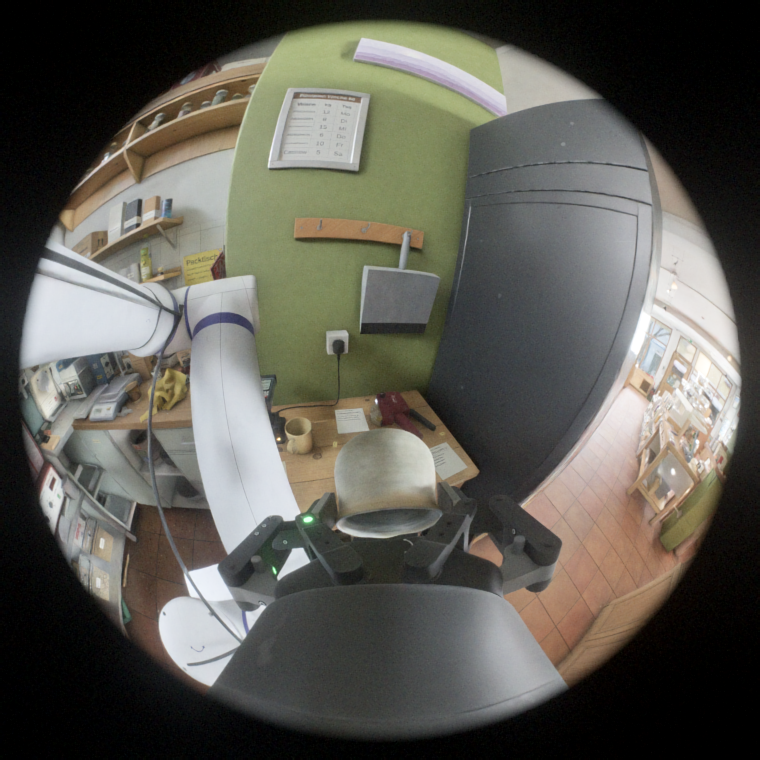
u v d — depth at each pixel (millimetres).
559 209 246
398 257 604
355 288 621
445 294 729
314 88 163
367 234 522
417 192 490
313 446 604
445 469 580
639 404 2901
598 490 1176
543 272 350
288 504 231
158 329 201
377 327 678
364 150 369
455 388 742
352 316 669
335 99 217
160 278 567
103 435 372
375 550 70
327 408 771
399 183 460
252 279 339
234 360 268
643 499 832
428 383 947
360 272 597
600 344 255
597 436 1879
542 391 408
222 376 244
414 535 80
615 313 211
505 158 295
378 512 177
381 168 418
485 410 603
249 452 223
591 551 696
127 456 502
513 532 64
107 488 469
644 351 3596
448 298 742
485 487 599
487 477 593
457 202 534
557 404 368
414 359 847
